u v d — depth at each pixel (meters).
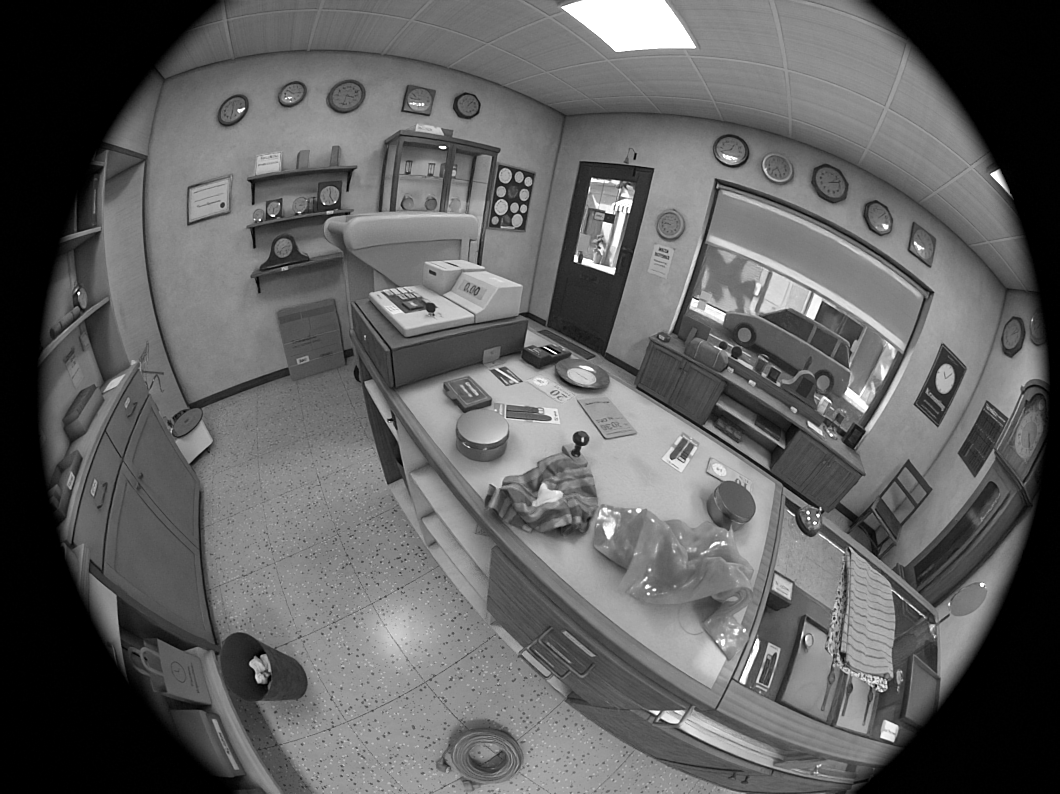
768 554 0.400
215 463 1.007
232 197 0.867
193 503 0.659
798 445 1.677
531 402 0.696
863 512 1.329
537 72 1.444
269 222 1.114
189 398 1.135
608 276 2.883
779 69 0.490
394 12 0.475
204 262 0.916
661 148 1.939
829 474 1.488
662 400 2.508
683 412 2.386
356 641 0.691
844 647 0.165
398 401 0.606
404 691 0.587
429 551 1.143
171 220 0.511
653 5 0.421
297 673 0.421
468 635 0.861
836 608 0.256
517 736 0.522
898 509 1.062
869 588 0.259
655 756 0.373
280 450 1.313
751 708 0.158
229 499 0.900
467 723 0.539
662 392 2.491
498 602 0.532
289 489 1.139
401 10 0.475
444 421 0.583
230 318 1.285
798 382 1.764
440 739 0.453
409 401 0.612
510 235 2.972
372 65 0.954
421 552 1.128
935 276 0.569
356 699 0.483
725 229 1.968
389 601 0.889
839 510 1.605
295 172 1.060
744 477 0.578
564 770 0.398
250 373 1.597
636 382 2.653
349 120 1.187
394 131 1.497
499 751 0.455
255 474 1.107
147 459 0.364
